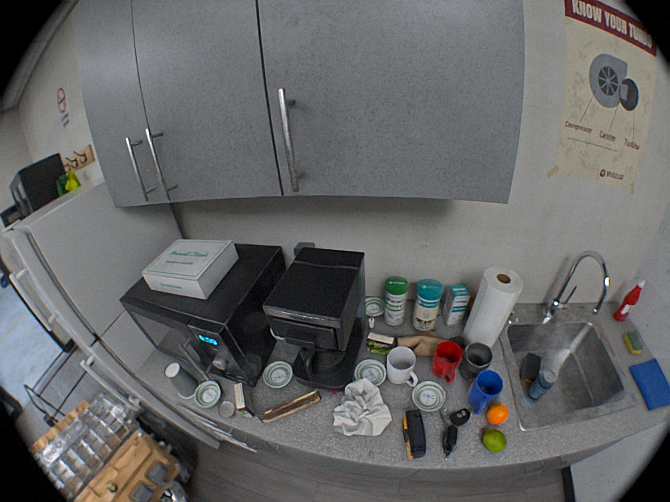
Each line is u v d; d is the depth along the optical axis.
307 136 0.386
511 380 0.588
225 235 0.984
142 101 0.388
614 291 0.702
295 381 0.685
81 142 0.869
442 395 0.586
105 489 0.392
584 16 0.281
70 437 0.453
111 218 0.611
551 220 0.648
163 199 0.530
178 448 0.869
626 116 0.379
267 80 0.341
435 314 0.777
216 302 0.591
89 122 0.437
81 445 0.464
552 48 0.380
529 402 0.638
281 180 0.441
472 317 0.680
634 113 0.360
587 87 0.396
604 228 0.593
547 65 0.413
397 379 0.631
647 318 0.516
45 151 0.987
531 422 0.460
